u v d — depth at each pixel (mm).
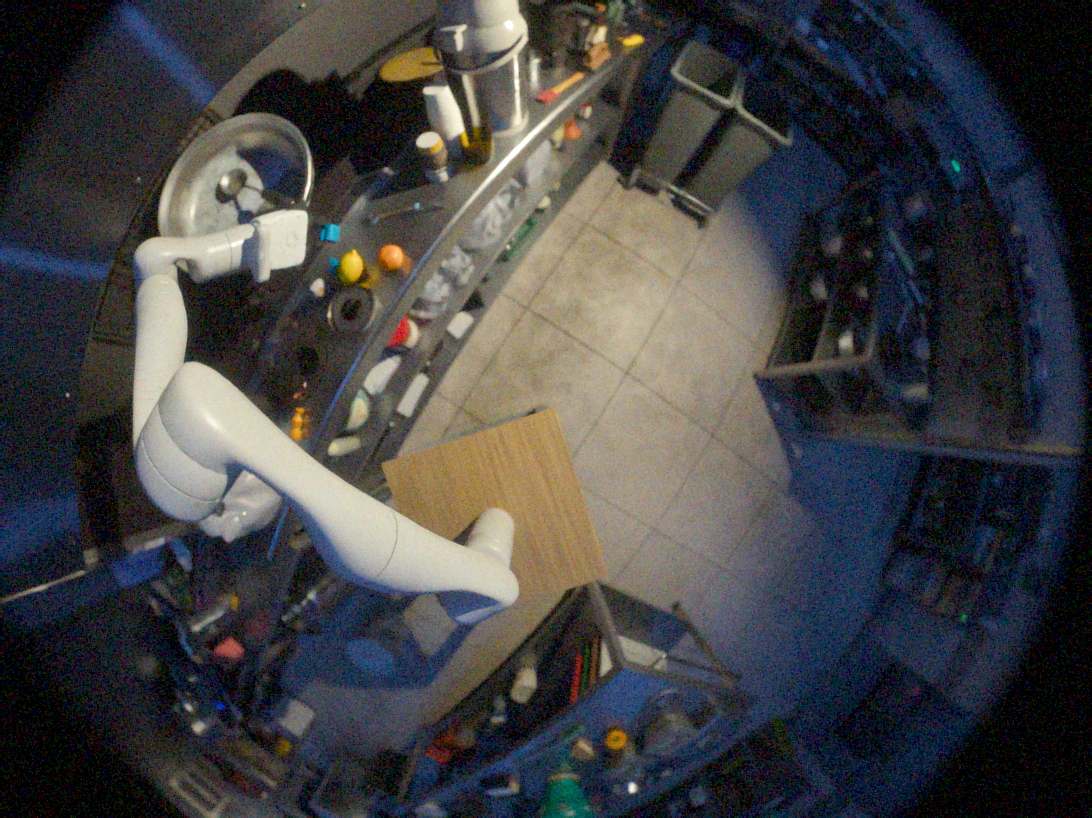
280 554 718
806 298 1438
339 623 1619
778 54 1090
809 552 1559
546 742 716
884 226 741
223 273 328
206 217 436
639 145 1622
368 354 688
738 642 1560
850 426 1161
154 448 122
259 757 870
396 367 1152
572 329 1614
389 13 445
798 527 1566
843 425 1217
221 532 491
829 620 1534
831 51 701
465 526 729
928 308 694
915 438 710
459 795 715
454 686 1598
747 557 1573
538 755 715
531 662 1375
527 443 729
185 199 373
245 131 381
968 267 434
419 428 1623
